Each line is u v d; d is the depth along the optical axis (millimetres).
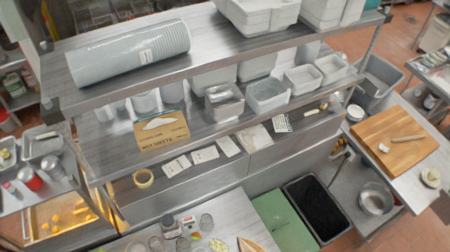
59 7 2822
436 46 3790
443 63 2564
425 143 1738
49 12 2801
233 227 1457
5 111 2855
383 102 2039
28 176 950
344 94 2018
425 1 5640
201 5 1148
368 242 2037
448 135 2779
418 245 2204
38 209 1442
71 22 3014
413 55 4103
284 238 1679
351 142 1813
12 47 2475
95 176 1053
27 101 2795
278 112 1319
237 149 1450
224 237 1422
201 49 941
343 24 1007
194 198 1498
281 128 1544
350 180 2371
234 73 1304
